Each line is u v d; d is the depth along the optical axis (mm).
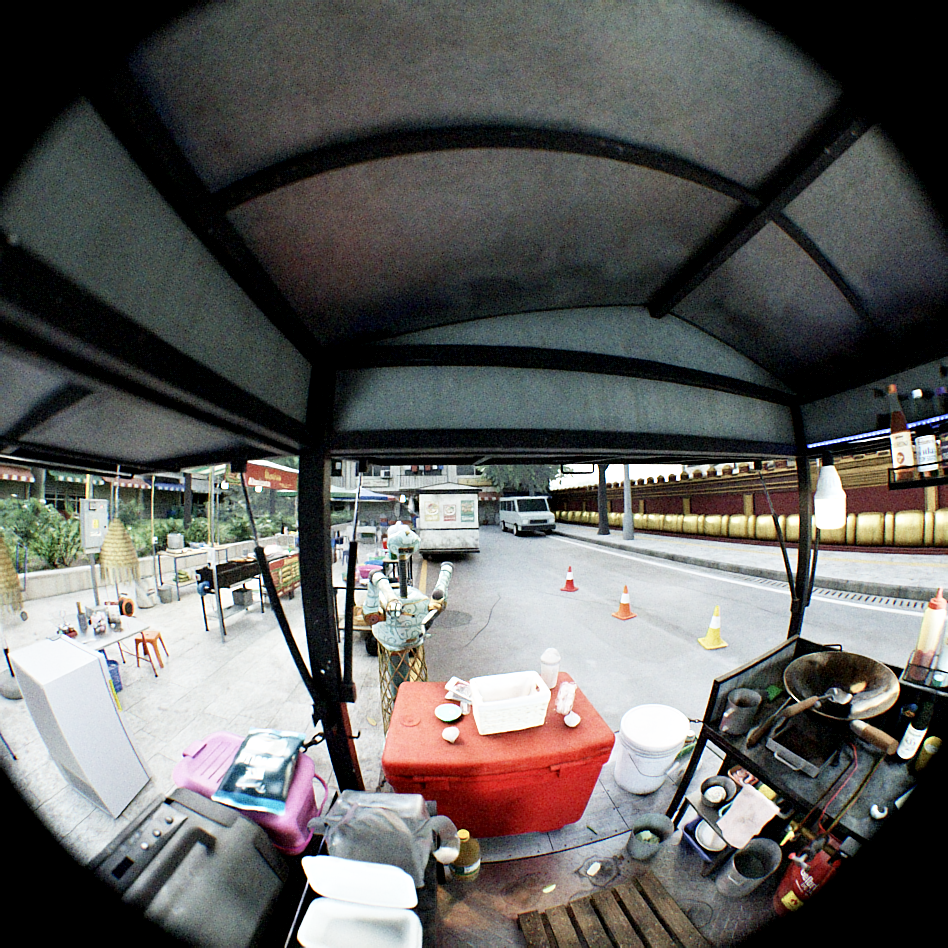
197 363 239
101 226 80
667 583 4846
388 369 641
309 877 166
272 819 251
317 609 552
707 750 827
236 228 260
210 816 177
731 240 381
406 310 595
